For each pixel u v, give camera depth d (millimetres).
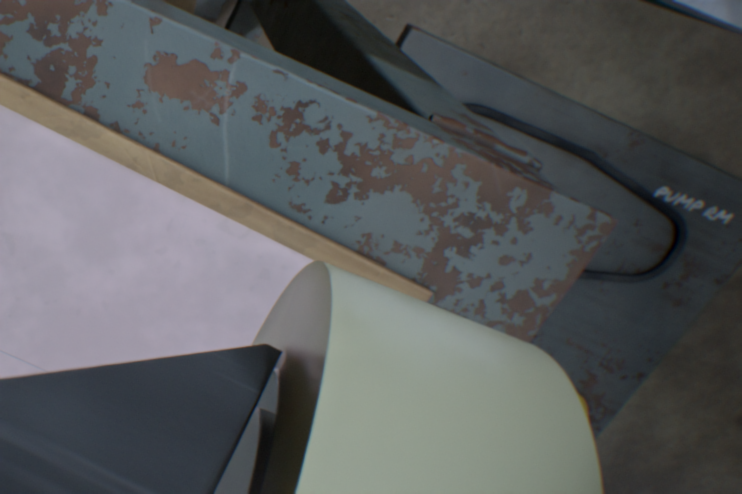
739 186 1046
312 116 276
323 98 273
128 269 296
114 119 278
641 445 1377
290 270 294
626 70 1126
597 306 1121
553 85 1137
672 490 1414
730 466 1390
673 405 1344
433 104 373
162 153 282
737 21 310
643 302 1117
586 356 1154
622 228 1074
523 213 288
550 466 55
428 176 283
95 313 304
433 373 58
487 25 1106
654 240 1080
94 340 308
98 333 307
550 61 1123
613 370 1162
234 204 285
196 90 273
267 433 70
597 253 1089
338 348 58
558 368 65
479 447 54
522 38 1112
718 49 1111
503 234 291
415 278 299
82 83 273
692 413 1349
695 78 1128
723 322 1279
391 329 61
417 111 347
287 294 84
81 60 270
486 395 58
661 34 1105
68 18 265
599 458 1390
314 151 281
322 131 278
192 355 61
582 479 55
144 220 288
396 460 53
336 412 54
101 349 310
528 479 54
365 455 52
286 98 274
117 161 280
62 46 269
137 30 266
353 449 52
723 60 1117
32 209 287
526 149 1034
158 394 51
